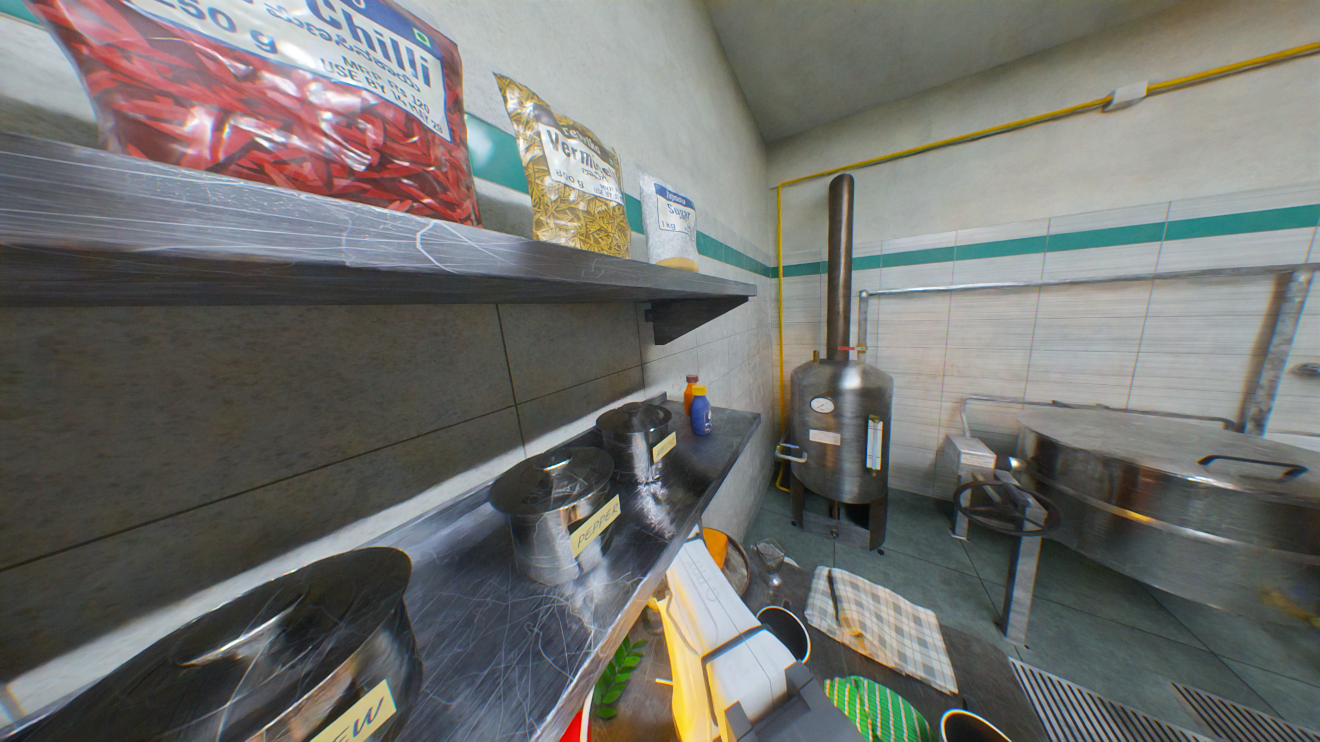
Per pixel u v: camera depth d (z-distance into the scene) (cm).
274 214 7.8
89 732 10.6
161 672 12.4
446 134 20.0
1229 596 74.2
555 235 28.1
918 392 158.1
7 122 15.2
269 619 13.0
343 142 14.9
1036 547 92.1
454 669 18.3
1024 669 92.6
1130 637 99.8
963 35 107.5
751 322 147.7
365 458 26.9
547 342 43.7
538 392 42.5
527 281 14.6
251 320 21.6
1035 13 100.4
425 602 22.8
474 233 12.1
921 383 156.7
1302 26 89.9
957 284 141.7
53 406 16.2
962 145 132.1
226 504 20.8
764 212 171.2
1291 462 74.5
